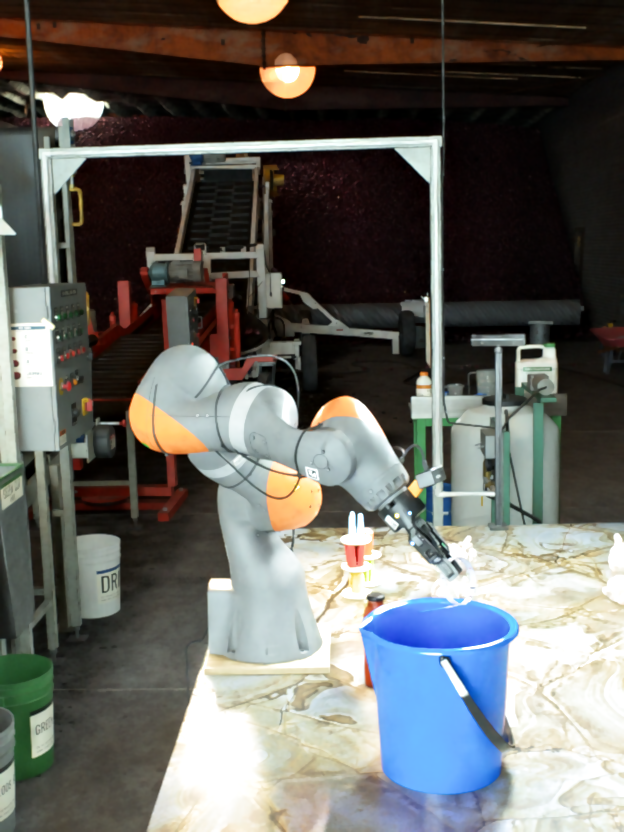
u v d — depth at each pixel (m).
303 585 2.415
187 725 2.094
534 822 1.708
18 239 5.623
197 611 5.505
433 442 4.889
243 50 18.763
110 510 7.717
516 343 3.370
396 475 1.846
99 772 3.818
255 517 2.341
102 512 7.669
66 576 5.256
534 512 5.451
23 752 3.754
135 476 7.127
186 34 18.760
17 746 3.742
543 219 24.117
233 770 1.907
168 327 8.025
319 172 25.553
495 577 2.972
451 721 1.775
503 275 22.152
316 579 2.998
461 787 1.803
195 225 15.648
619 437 10.043
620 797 1.777
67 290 4.329
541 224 23.848
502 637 1.903
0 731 3.517
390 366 16.548
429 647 1.997
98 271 22.905
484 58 18.616
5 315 4.002
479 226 23.586
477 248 22.992
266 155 26.237
